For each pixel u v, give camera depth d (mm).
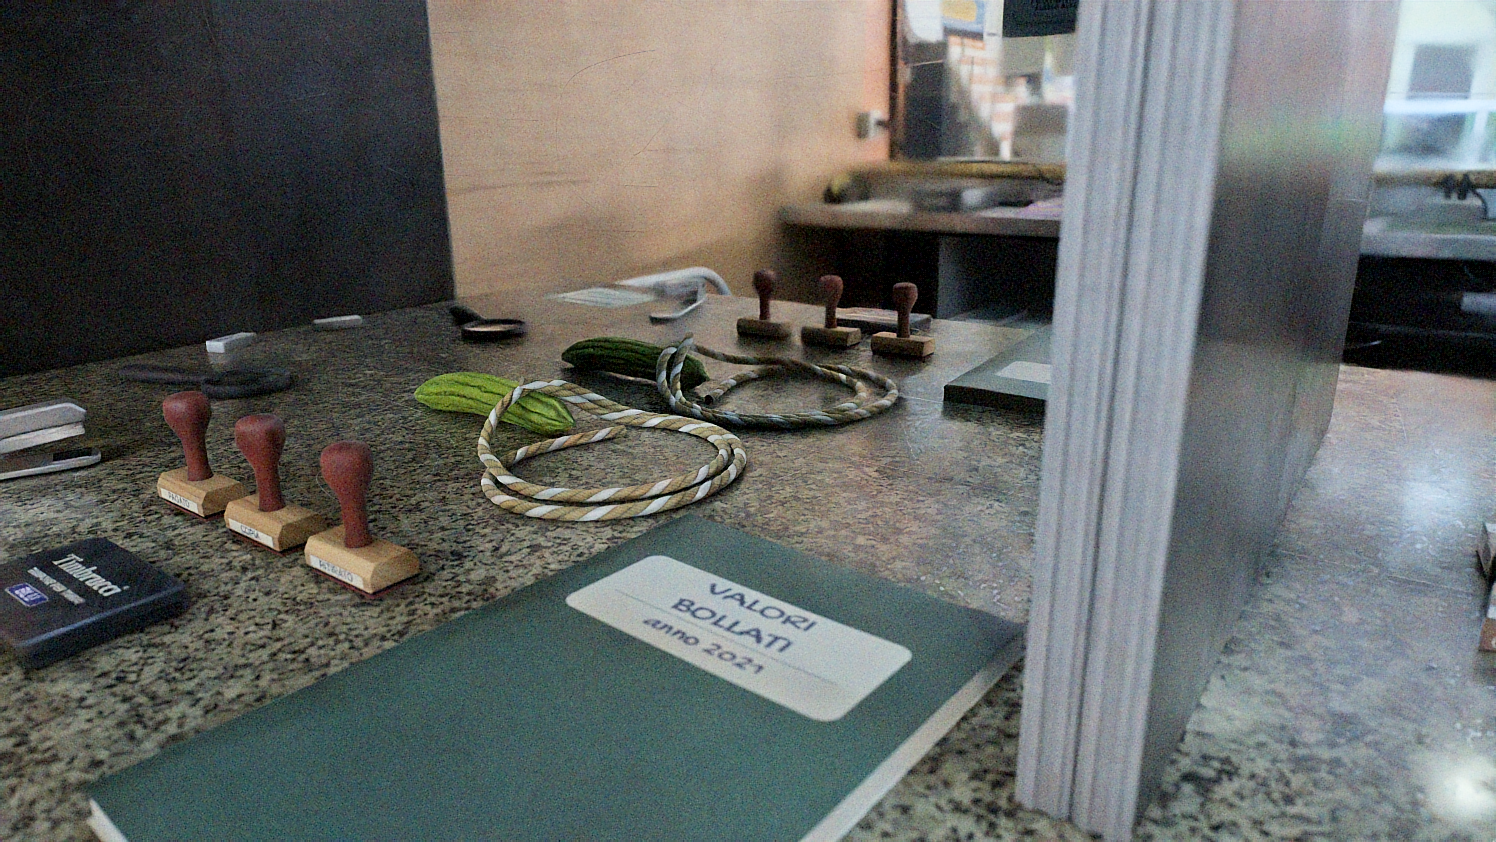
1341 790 345
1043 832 326
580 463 694
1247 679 414
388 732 360
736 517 594
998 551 542
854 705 375
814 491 635
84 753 375
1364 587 495
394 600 494
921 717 367
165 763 342
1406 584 498
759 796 325
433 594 500
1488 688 406
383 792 328
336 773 337
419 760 344
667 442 739
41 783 358
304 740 355
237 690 416
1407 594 487
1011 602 484
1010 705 398
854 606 453
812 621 440
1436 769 356
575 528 581
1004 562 528
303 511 560
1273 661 428
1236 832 325
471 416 813
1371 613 469
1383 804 338
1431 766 357
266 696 411
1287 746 370
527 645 419
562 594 464
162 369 928
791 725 363
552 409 740
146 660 441
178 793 327
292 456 717
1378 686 408
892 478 657
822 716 369
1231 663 427
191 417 595
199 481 610
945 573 516
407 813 318
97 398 883
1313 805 338
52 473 687
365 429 781
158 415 827
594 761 344
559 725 364
